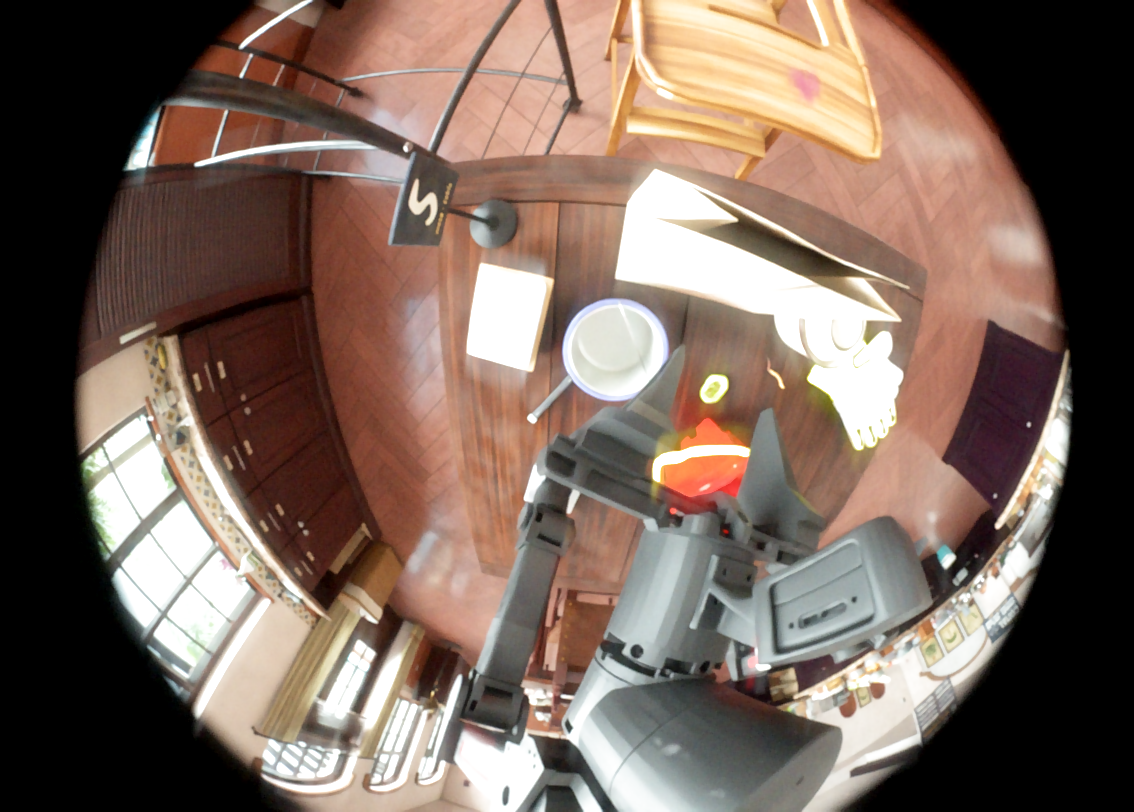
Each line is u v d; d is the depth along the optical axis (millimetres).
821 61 151
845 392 336
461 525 1723
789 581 54
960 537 1596
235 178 475
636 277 318
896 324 318
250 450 845
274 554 875
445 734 143
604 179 320
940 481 1228
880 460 1224
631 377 378
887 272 290
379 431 1498
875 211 735
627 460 113
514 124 847
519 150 894
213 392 633
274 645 843
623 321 390
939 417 1032
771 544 99
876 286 305
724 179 297
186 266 394
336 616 1533
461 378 452
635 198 247
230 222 551
